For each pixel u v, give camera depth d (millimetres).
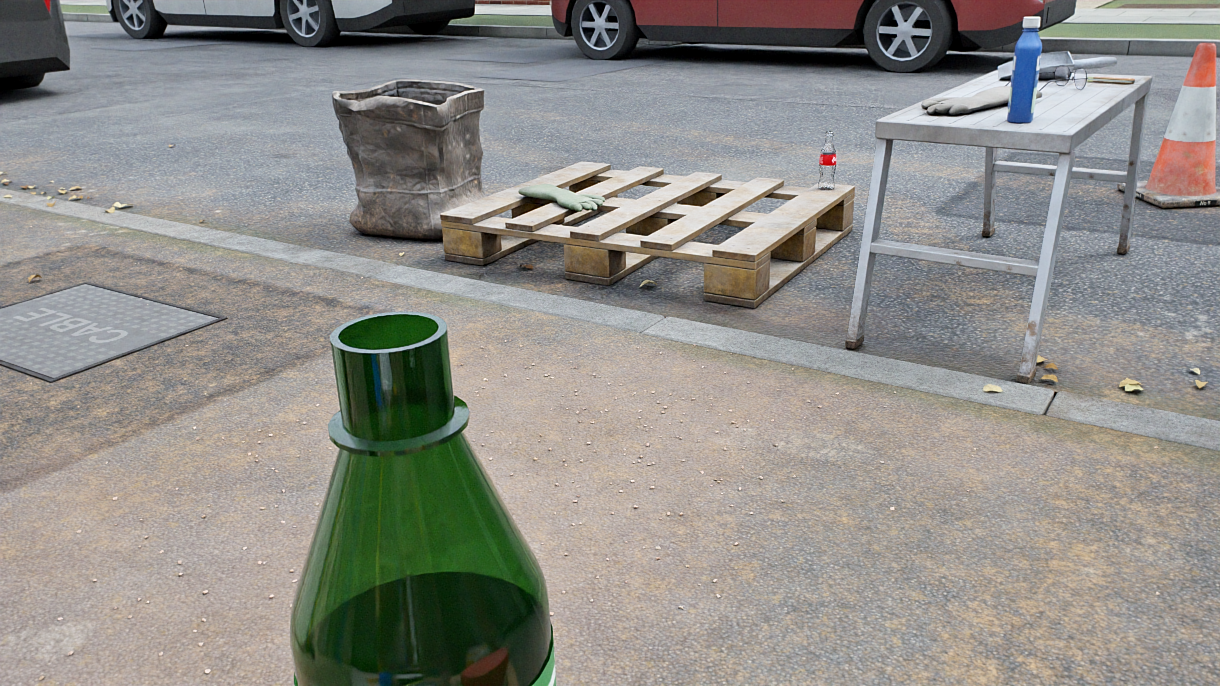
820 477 1765
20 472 1871
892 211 3408
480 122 5329
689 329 2432
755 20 7263
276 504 1735
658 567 1527
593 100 5937
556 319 2536
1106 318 2434
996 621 1388
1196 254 2874
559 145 4676
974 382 2103
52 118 5811
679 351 2318
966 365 2198
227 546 1618
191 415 2076
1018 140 2043
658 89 6281
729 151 4433
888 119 2197
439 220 3182
